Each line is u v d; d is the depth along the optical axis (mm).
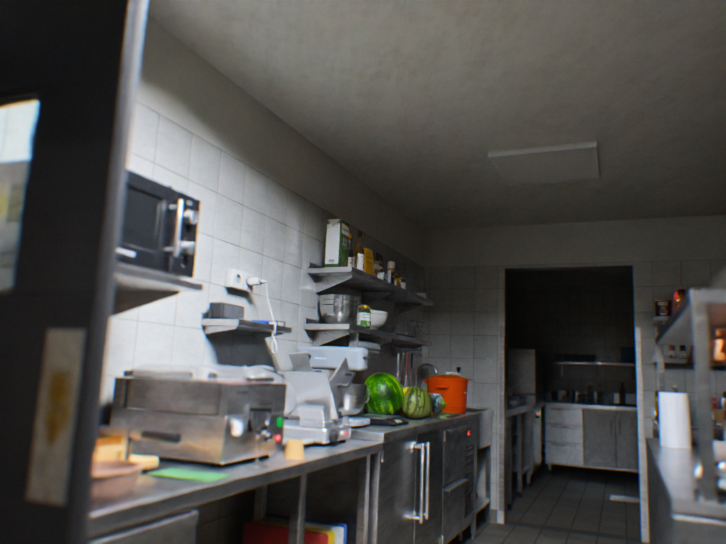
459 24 2323
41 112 1248
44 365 1125
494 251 5370
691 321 1927
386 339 4091
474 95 2904
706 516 1460
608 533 4791
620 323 8260
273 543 2561
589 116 3082
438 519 3588
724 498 1480
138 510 1358
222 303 2595
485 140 3451
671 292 4782
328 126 3345
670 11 2187
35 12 1310
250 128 2993
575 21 2272
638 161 3679
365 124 3298
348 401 2944
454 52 2526
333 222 3524
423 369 5433
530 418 6858
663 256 4847
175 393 1953
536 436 7029
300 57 2618
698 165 3704
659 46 2417
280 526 2574
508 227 5359
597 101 2914
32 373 1135
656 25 2276
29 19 1314
